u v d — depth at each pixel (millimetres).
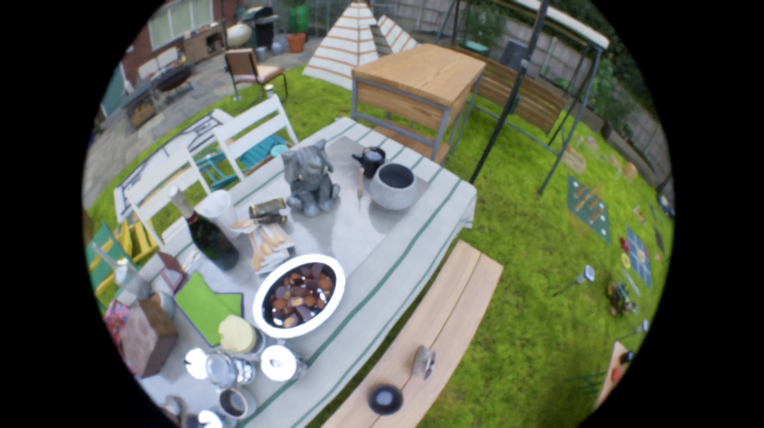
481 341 1169
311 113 2457
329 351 485
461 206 801
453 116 1037
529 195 1986
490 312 1299
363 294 588
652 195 2727
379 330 534
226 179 1474
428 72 1048
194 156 1912
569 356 1041
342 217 728
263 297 503
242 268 584
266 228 637
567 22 941
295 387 417
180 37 3342
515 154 2380
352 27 2566
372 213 749
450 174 898
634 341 959
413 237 710
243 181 779
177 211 1494
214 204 586
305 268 574
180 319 450
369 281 613
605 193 2290
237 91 2622
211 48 4286
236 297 528
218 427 241
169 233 921
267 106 1131
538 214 1848
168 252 563
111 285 927
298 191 671
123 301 402
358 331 521
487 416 858
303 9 3922
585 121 3673
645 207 2317
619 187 2455
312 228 693
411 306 1298
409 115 1046
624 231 1870
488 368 1051
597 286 1389
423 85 920
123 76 2442
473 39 5010
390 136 1503
